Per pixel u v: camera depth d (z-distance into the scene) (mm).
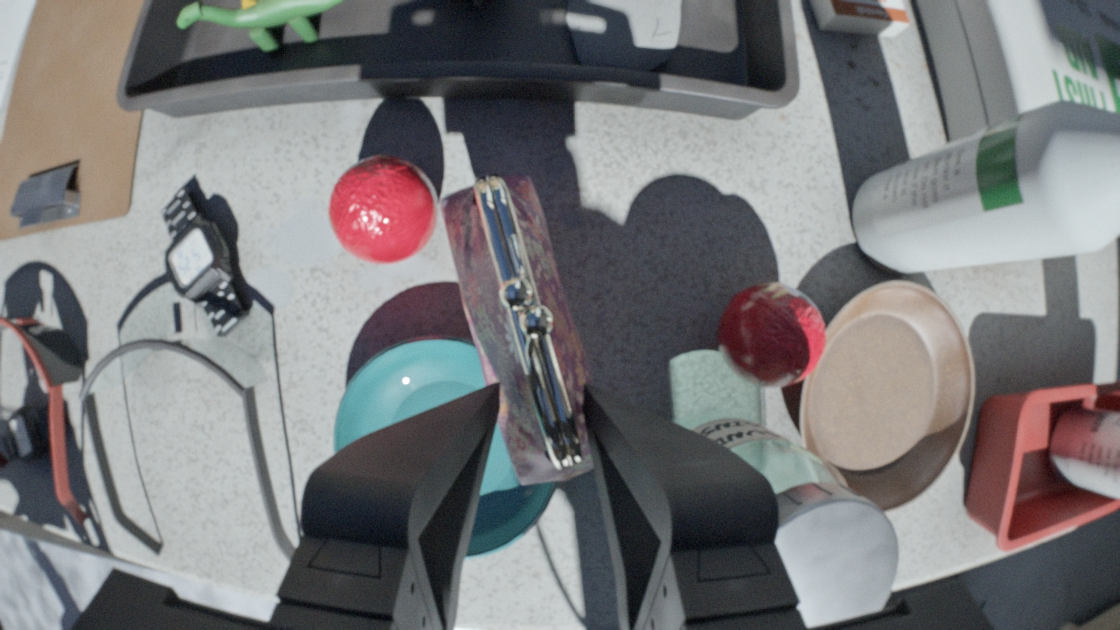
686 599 60
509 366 131
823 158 262
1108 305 274
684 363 260
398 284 255
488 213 115
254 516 254
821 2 248
